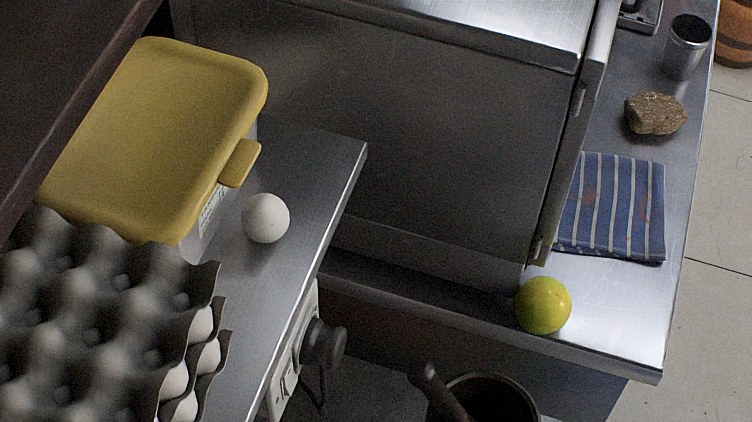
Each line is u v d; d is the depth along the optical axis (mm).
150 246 690
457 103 1011
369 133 1097
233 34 1039
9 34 544
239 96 823
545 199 1105
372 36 974
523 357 1332
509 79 958
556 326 1223
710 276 2328
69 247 717
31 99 514
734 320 2256
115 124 803
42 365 647
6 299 680
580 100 937
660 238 1347
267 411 864
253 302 824
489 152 1055
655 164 1419
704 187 2488
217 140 793
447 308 1287
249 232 831
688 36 1524
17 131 501
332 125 1107
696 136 1470
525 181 1073
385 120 1070
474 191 1117
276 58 1048
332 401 1259
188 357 702
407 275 1314
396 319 1363
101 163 779
